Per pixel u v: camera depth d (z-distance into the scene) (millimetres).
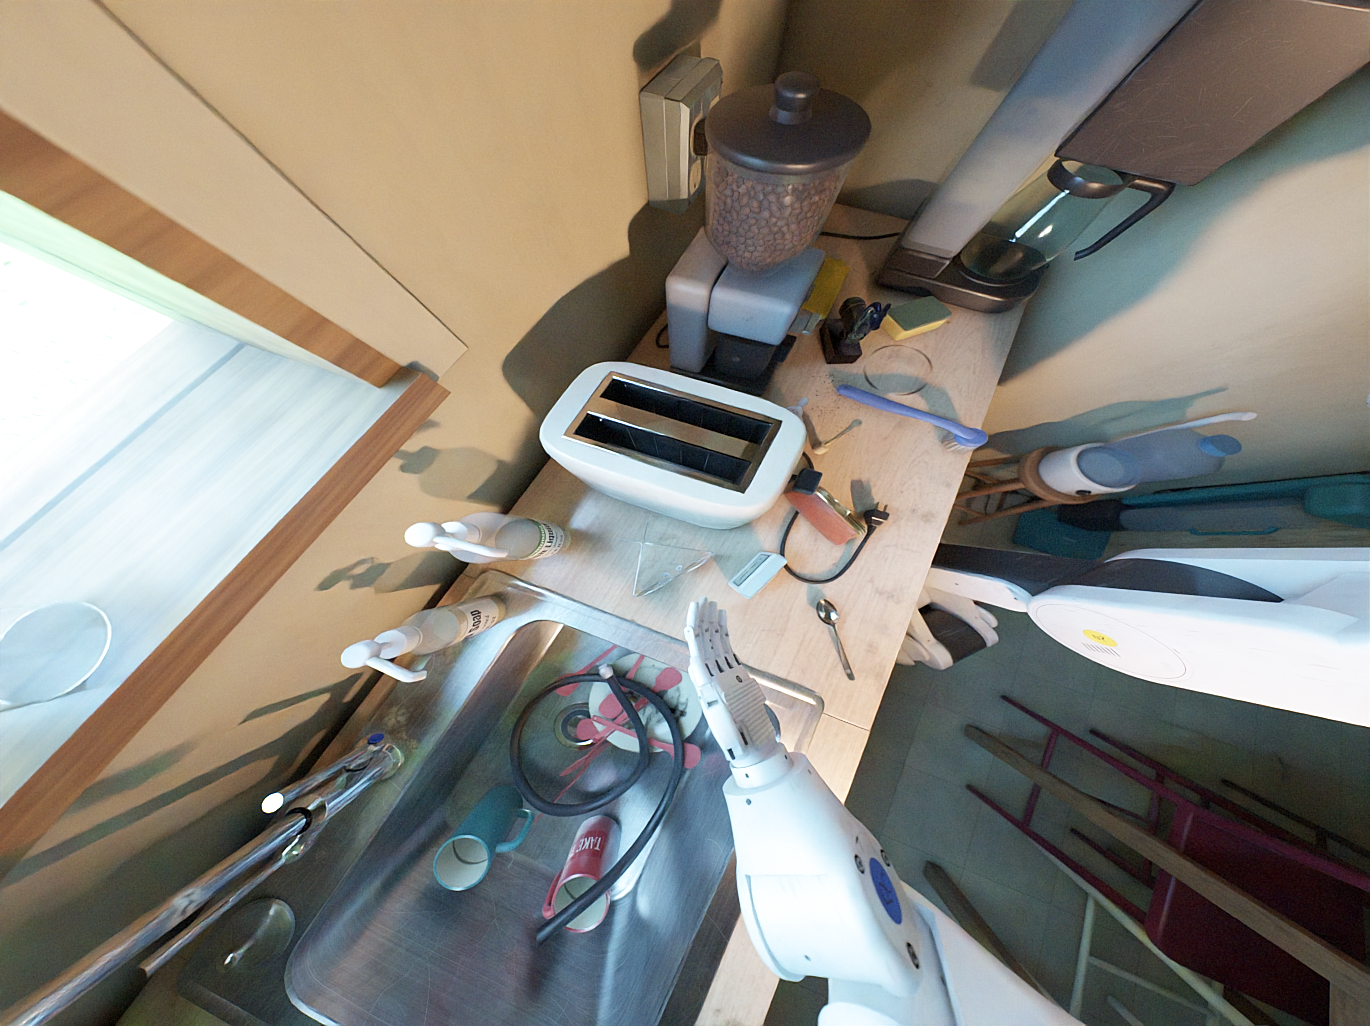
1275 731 1136
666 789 475
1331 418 705
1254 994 628
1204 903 666
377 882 397
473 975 359
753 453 265
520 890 446
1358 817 1066
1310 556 311
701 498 256
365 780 323
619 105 284
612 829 479
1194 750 1120
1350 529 822
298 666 296
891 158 544
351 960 341
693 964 313
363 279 188
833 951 172
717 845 360
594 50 241
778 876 202
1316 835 923
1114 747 1066
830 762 362
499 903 425
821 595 413
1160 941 651
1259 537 946
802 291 318
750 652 394
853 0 414
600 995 372
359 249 180
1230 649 293
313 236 162
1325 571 303
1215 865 684
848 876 183
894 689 1174
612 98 275
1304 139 401
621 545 431
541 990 365
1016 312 543
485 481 393
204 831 300
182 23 113
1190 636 313
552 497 450
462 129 197
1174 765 1107
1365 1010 470
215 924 323
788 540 433
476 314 269
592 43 237
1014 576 504
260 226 146
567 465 289
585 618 403
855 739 368
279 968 312
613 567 423
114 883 251
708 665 293
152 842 261
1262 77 269
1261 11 245
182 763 249
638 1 251
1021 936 983
